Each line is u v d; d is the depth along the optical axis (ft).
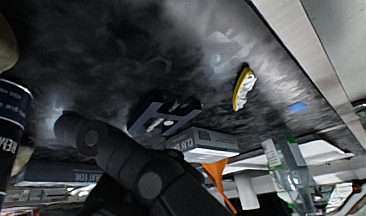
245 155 2.273
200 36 0.592
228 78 0.820
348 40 4.662
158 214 0.270
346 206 7.908
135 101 0.896
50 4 0.449
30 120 0.933
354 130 1.963
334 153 2.865
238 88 0.847
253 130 1.532
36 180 1.456
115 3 0.466
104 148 0.350
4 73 0.630
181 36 0.583
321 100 1.159
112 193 0.339
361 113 8.144
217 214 0.265
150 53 0.631
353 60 5.466
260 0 0.507
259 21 0.569
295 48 0.699
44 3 0.445
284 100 1.093
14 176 1.854
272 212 13.826
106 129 0.368
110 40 0.563
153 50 0.620
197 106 0.946
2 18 0.377
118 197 0.340
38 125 0.991
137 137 1.341
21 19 0.473
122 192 0.355
